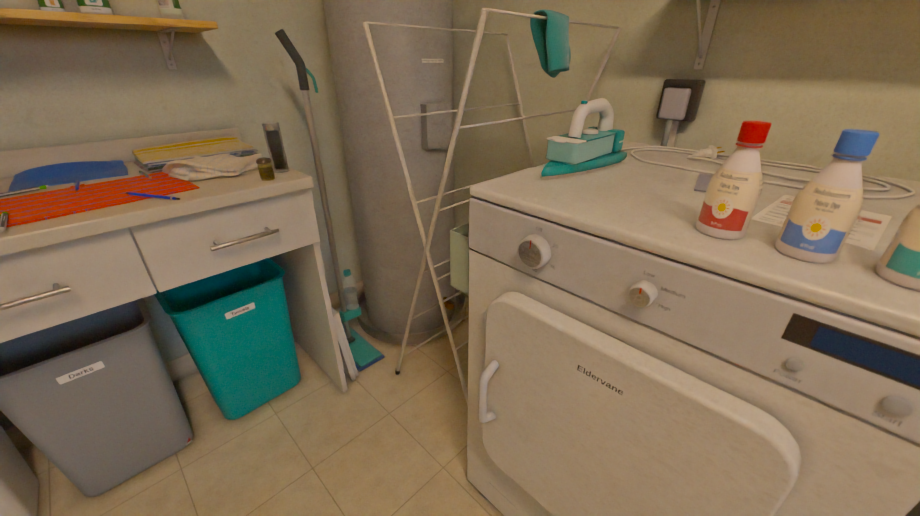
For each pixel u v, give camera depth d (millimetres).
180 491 1163
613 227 553
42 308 785
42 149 1080
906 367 375
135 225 830
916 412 382
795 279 422
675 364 554
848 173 415
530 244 640
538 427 756
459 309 2016
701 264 480
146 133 1256
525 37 1394
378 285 1717
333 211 1843
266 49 1422
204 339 1198
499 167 1687
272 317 1349
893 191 712
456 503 1135
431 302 1772
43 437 997
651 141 1206
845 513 461
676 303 519
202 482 1188
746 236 525
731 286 464
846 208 419
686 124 1122
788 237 465
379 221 1551
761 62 961
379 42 1243
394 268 1644
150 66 1210
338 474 1213
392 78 1295
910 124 824
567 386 660
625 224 562
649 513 622
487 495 1117
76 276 806
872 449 421
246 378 1359
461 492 1164
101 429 1086
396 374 1601
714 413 487
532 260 649
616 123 1265
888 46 810
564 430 704
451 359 1683
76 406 1022
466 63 1626
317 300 1354
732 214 494
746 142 470
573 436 692
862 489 440
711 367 518
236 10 1319
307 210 1128
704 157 938
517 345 719
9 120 1043
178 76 1267
